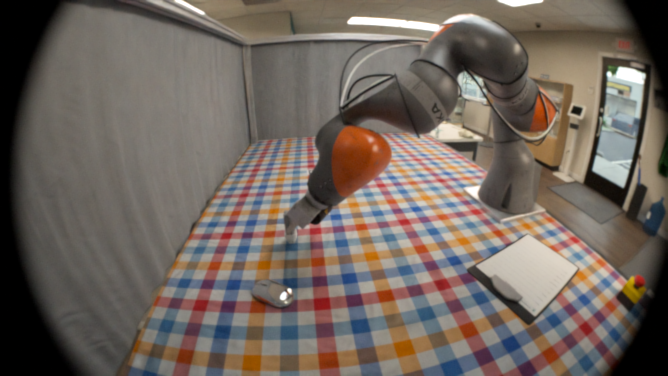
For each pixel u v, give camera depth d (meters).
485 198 0.848
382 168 0.522
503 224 0.747
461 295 0.503
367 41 1.640
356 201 0.939
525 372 0.289
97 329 0.256
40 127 0.186
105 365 0.236
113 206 0.391
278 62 1.613
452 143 2.112
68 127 0.255
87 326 0.234
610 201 2.251
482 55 0.417
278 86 1.679
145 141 0.519
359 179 0.515
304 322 0.463
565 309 0.387
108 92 0.357
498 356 0.340
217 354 0.369
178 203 0.685
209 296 0.507
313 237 0.740
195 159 0.838
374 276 0.586
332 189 0.544
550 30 2.899
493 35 0.391
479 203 0.869
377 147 0.487
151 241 0.522
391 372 0.352
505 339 0.371
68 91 0.243
